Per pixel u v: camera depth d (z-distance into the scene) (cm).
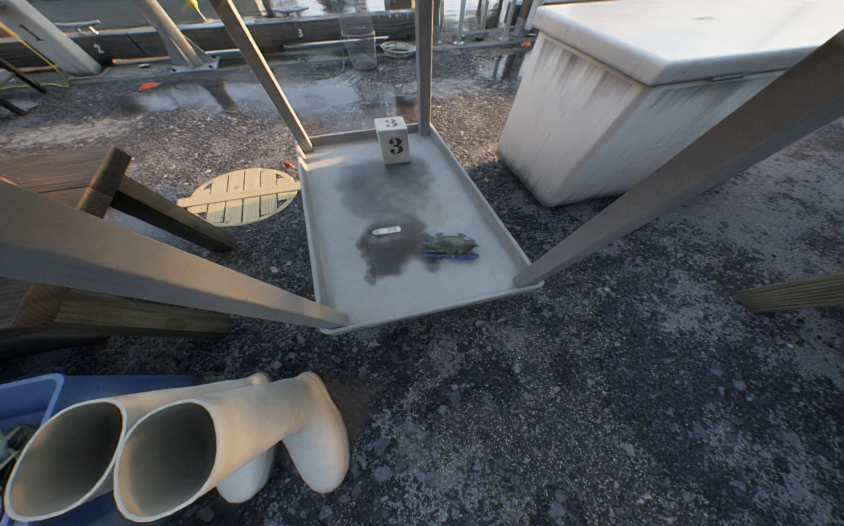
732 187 99.5
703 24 53.2
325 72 163.6
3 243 9.2
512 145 93.4
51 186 43.3
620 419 56.6
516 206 94.3
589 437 54.8
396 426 56.2
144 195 57.4
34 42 140.8
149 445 29.8
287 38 177.1
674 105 52.9
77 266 11.4
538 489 50.2
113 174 48.1
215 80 157.8
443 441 54.6
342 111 134.6
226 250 83.3
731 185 100.1
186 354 65.1
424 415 57.3
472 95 144.4
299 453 46.8
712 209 92.8
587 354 64.5
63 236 10.8
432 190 73.6
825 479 50.7
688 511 48.3
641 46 46.2
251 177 103.9
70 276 12.0
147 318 48.6
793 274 77.3
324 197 72.2
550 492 49.9
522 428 55.8
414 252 61.2
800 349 64.9
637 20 55.0
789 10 58.6
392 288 55.7
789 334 67.0
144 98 144.4
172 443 32.1
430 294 54.9
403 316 48.3
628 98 50.9
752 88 53.4
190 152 114.9
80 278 12.4
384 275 57.6
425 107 78.6
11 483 25.9
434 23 179.3
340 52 182.1
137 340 67.2
